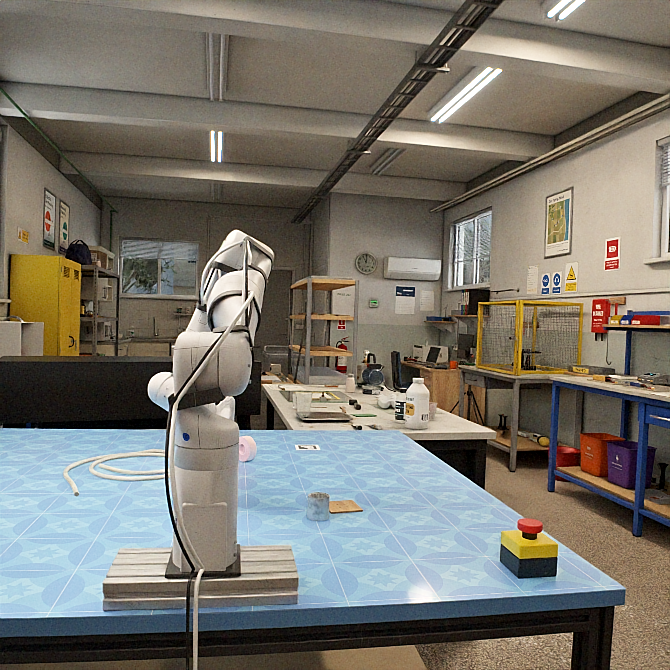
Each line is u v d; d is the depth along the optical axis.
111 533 1.043
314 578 0.891
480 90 4.694
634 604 2.645
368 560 0.966
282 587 0.802
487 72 4.130
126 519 1.119
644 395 3.472
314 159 6.930
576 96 4.721
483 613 0.839
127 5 3.128
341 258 8.306
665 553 3.268
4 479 1.346
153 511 1.172
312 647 0.809
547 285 5.834
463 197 7.562
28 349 4.252
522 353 5.509
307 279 4.773
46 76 4.629
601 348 4.983
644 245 4.490
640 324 4.169
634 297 4.592
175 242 9.698
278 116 5.192
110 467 1.460
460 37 3.226
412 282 8.529
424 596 0.842
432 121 5.204
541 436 5.312
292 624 0.793
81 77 4.644
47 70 4.511
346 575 0.906
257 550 0.899
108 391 2.692
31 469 1.443
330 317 4.795
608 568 3.053
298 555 0.978
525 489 4.541
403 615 0.819
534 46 3.614
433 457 1.735
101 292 7.965
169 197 9.402
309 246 10.072
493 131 5.605
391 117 4.561
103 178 8.174
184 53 4.186
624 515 3.944
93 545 0.984
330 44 3.514
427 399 2.296
